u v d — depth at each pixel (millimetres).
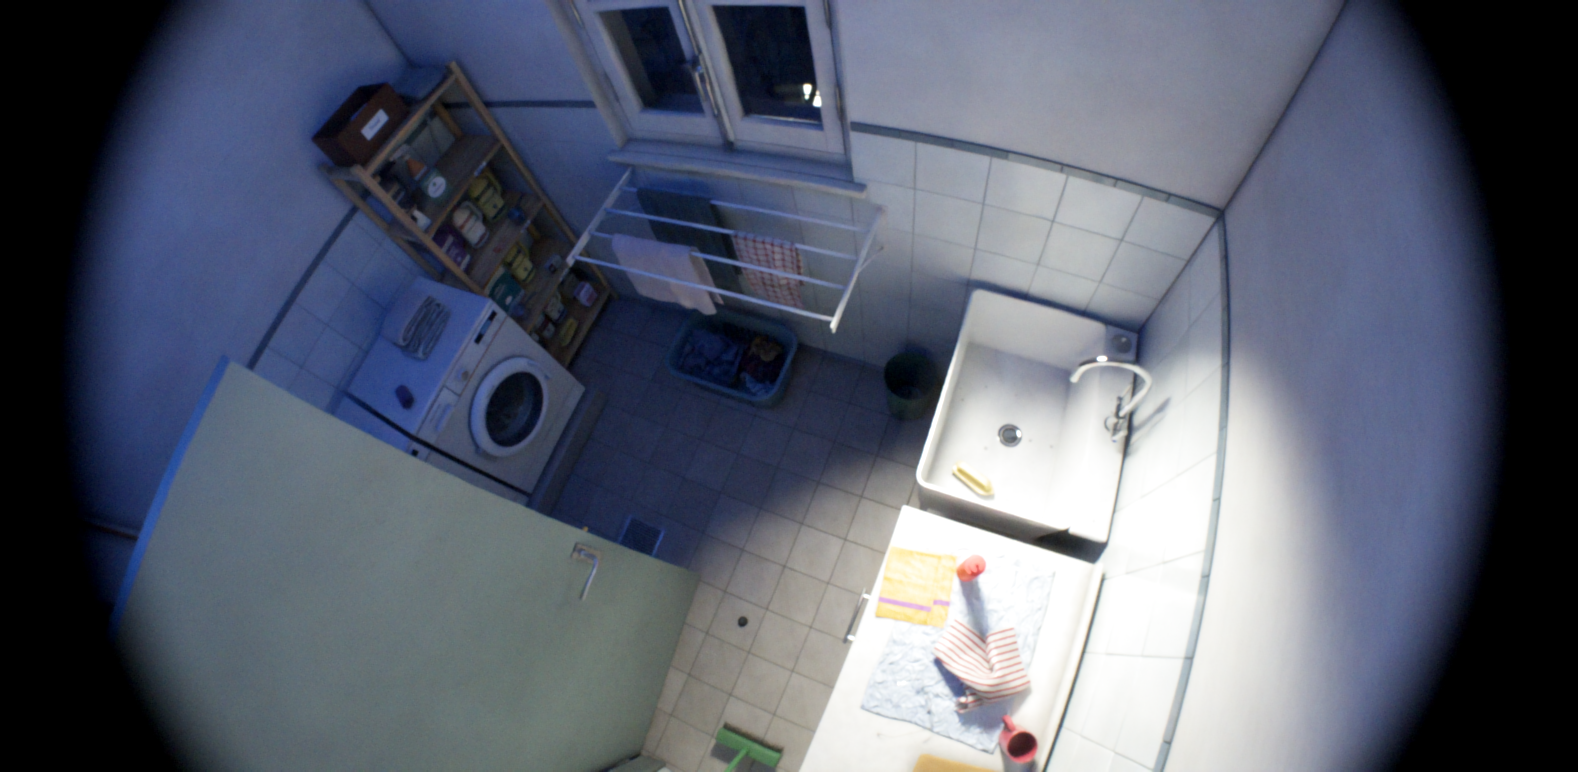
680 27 1341
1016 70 1042
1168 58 845
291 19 1252
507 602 1123
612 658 1661
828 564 2273
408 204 1830
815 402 2610
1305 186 706
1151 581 995
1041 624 1285
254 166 1333
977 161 1324
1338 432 532
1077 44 920
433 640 905
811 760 1238
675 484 2551
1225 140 923
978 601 1346
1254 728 496
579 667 1466
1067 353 1813
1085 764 920
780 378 2393
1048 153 1201
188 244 1193
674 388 2780
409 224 1715
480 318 1927
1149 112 970
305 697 621
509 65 1615
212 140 1166
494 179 2226
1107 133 1071
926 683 1278
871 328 2343
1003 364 1942
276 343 1594
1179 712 684
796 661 2116
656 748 2029
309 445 628
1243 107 839
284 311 1594
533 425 2340
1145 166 1093
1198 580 801
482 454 2080
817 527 2351
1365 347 506
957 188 1441
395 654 811
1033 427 1820
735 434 2610
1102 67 938
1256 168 911
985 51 1034
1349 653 393
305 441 621
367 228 1847
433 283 2069
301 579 624
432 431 1831
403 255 2053
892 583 1407
